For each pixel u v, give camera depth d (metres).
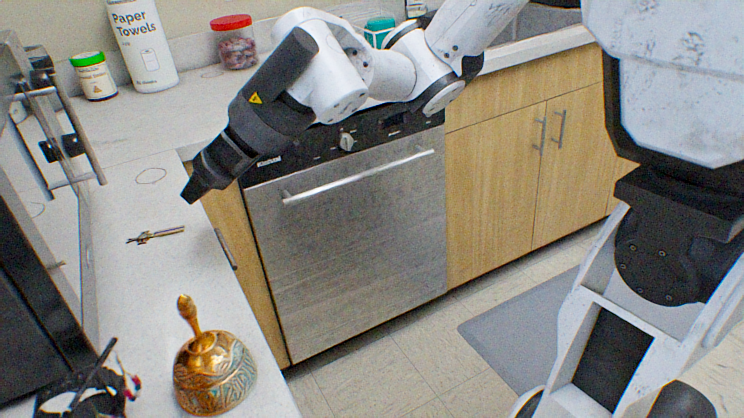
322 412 1.513
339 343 1.717
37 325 0.488
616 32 0.473
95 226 0.810
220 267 0.685
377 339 1.736
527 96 1.507
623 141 0.541
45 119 0.737
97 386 0.457
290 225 1.290
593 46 1.543
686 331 1.619
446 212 1.572
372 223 1.422
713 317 0.552
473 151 1.505
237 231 1.242
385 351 1.687
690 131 0.467
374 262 1.497
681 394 1.053
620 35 0.472
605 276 0.705
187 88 1.390
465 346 1.671
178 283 0.664
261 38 1.605
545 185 1.749
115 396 0.498
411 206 1.464
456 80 0.724
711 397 1.426
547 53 1.431
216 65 1.561
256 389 0.507
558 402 0.683
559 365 0.678
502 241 1.780
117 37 1.318
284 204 1.182
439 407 1.487
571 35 1.447
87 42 1.408
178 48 1.502
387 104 1.270
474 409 1.470
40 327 0.491
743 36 0.391
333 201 1.320
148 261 0.714
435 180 1.462
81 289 0.573
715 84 0.431
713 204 0.527
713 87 0.434
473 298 1.857
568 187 1.819
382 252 1.494
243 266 1.299
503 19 0.661
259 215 1.231
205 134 1.093
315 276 1.411
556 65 1.505
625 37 0.468
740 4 0.383
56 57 1.389
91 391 0.526
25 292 0.467
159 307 0.628
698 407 1.033
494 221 1.706
